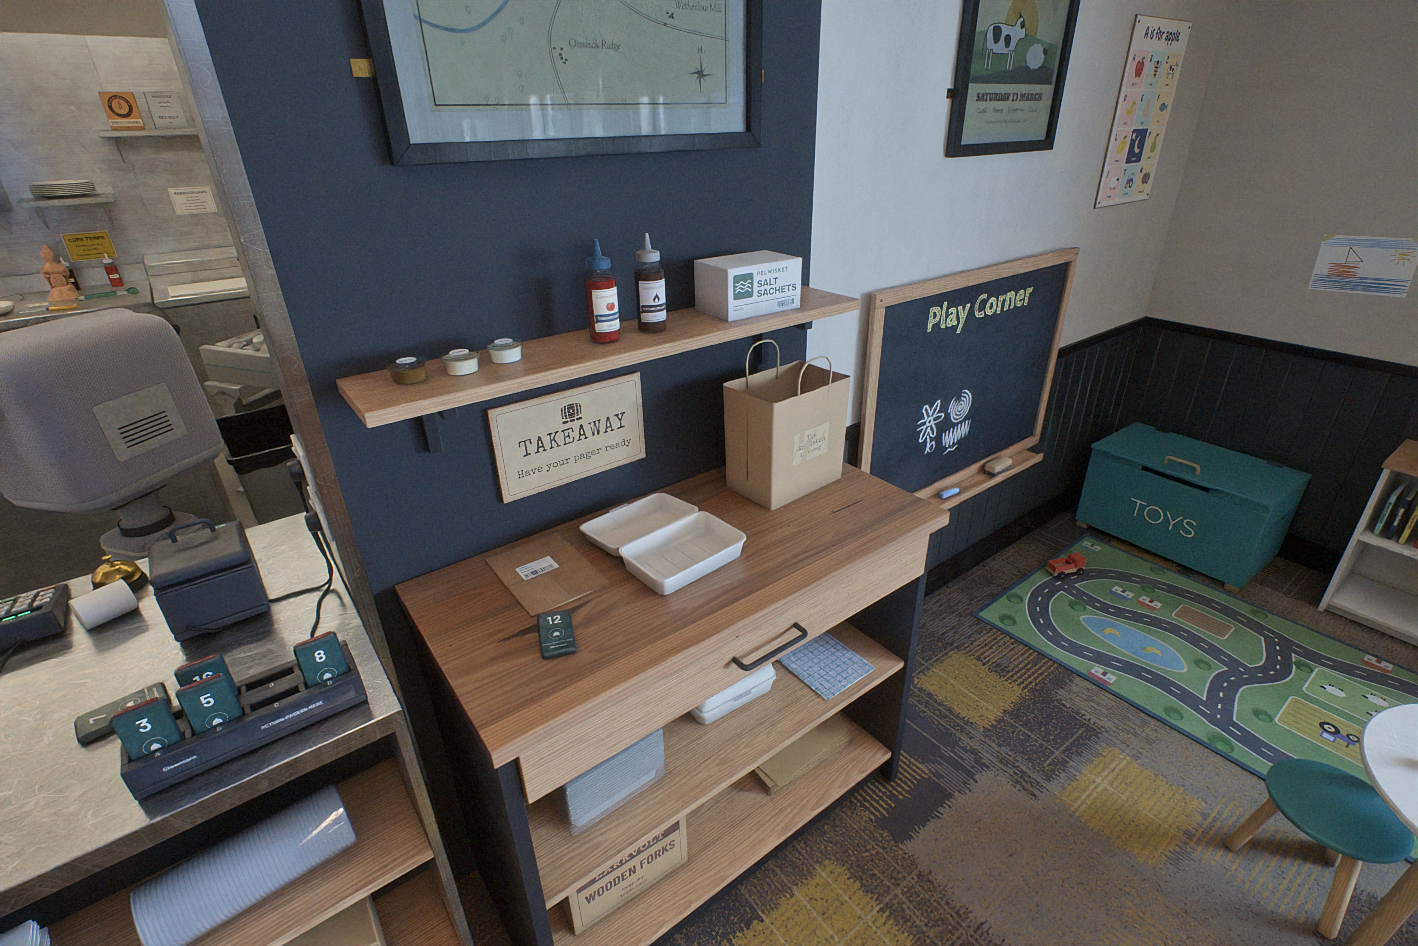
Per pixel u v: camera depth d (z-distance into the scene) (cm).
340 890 118.6
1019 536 313.1
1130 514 301.7
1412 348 247.9
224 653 121.0
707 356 166.9
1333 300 261.3
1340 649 246.9
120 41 388.0
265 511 272.5
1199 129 279.0
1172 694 229.3
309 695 104.1
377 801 134.0
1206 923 165.3
